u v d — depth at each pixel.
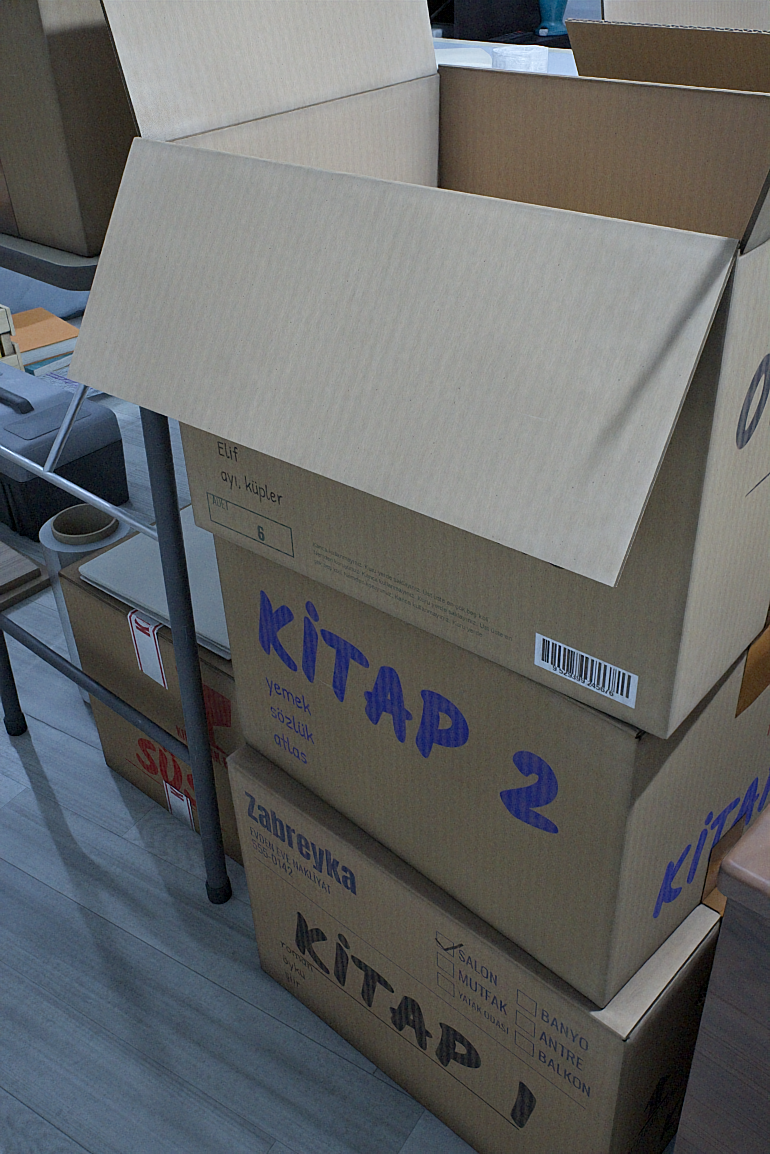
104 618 1.168
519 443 0.476
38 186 0.733
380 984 0.925
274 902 1.004
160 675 1.136
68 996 1.089
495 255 0.489
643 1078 0.779
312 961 1.004
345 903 0.900
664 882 0.714
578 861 0.669
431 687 0.705
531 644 0.608
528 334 0.477
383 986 0.922
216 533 0.767
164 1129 0.971
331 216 0.544
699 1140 0.680
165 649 1.102
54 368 2.379
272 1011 1.066
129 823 1.283
